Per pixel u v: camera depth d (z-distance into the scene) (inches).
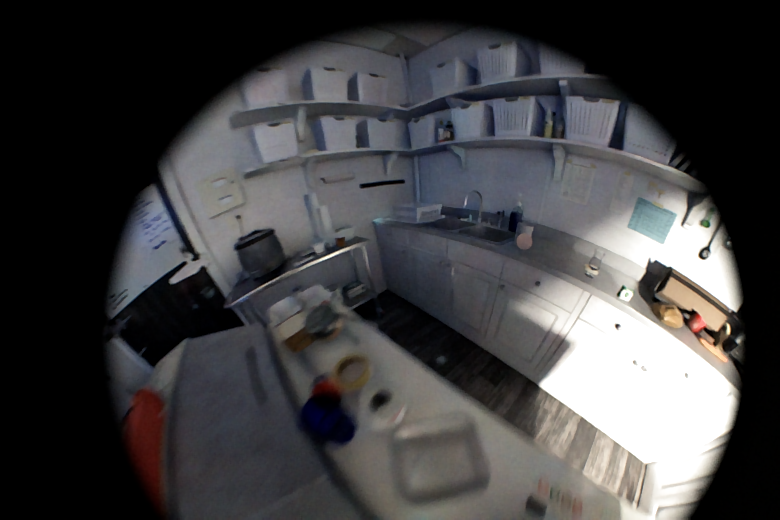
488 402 49.26
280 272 41.79
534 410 46.02
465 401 15.08
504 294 44.32
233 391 11.96
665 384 19.84
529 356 48.28
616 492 25.14
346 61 19.76
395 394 13.46
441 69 21.58
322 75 17.37
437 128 39.70
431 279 62.59
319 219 46.81
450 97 28.72
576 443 37.29
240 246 31.06
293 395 16.18
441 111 38.29
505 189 45.41
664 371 19.59
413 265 65.46
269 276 41.10
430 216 59.54
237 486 6.51
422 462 10.86
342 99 25.39
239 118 15.20
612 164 20.75
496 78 18.33
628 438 30.35
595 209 30.55
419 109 36.96
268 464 8.68
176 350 11.93
